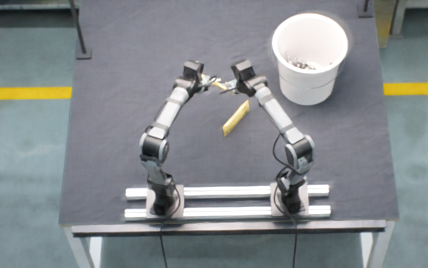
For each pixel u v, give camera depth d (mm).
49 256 4203
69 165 3474
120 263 4174
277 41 3464
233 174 3433
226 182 3415
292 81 3465
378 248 3553
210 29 3806
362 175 3415
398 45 4792
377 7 4392
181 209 3319
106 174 3449
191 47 3758
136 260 4180
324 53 3622
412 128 4517
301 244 4199
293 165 2975
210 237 4231
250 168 3445
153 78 3680
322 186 3360
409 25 4861
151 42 3778
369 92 3614
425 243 4184
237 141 3510
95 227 3334
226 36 3784
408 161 4417
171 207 3319
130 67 3713
